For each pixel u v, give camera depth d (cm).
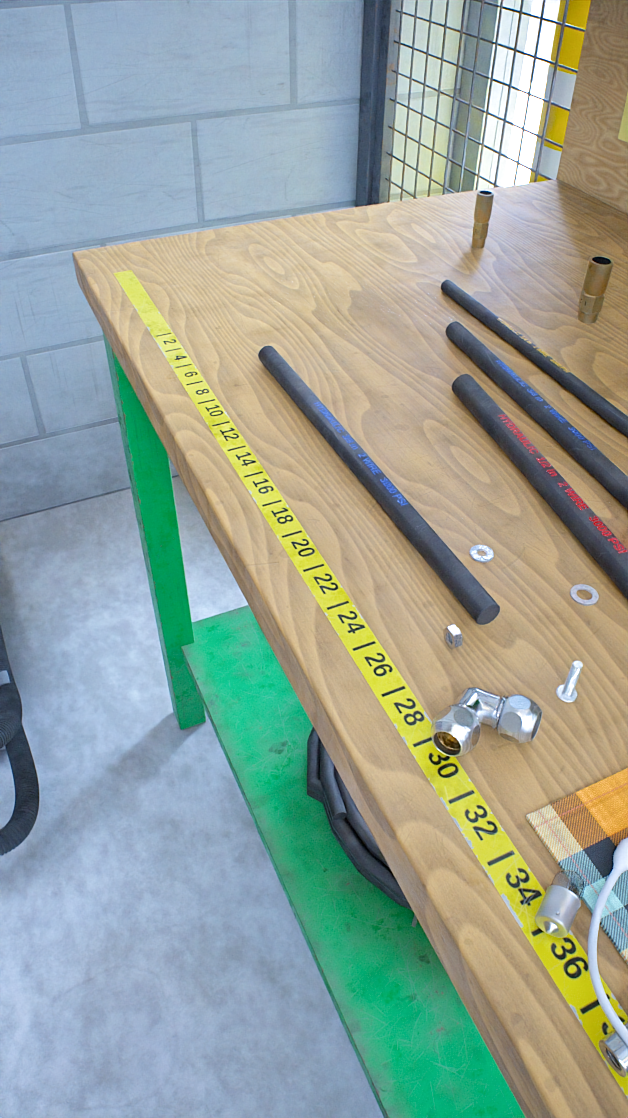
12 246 147.6
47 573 173.5
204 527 185.2
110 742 142.4
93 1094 102.2
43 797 134.1
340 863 103.4
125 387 95.6
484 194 89.0
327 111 156.1
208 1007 110.6
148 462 104.0
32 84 132.0
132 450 101.7
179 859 126.6
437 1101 83.6
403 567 52.8
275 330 76.4
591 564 53.2
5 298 153.2
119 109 140.3
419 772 41.5
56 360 165.9
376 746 42.7
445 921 36.0
